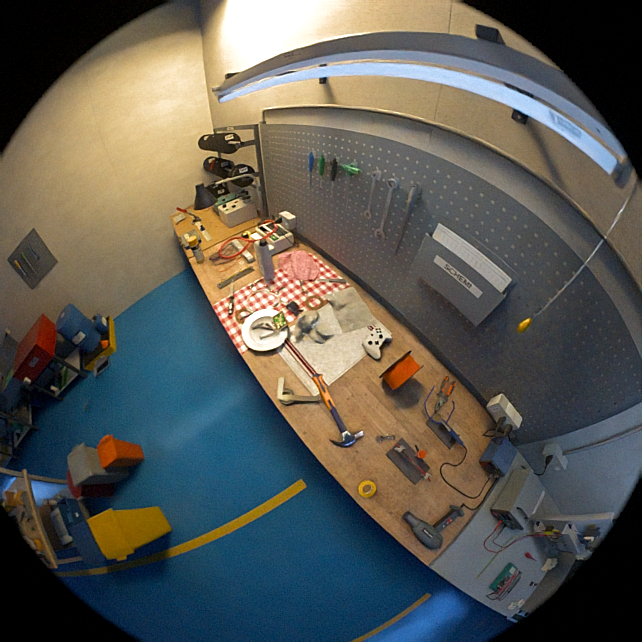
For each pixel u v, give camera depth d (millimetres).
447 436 737
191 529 1028
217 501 1213
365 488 653
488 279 504
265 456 1457
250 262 1286
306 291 1147
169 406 1613
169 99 877
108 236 1473
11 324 696
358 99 481
